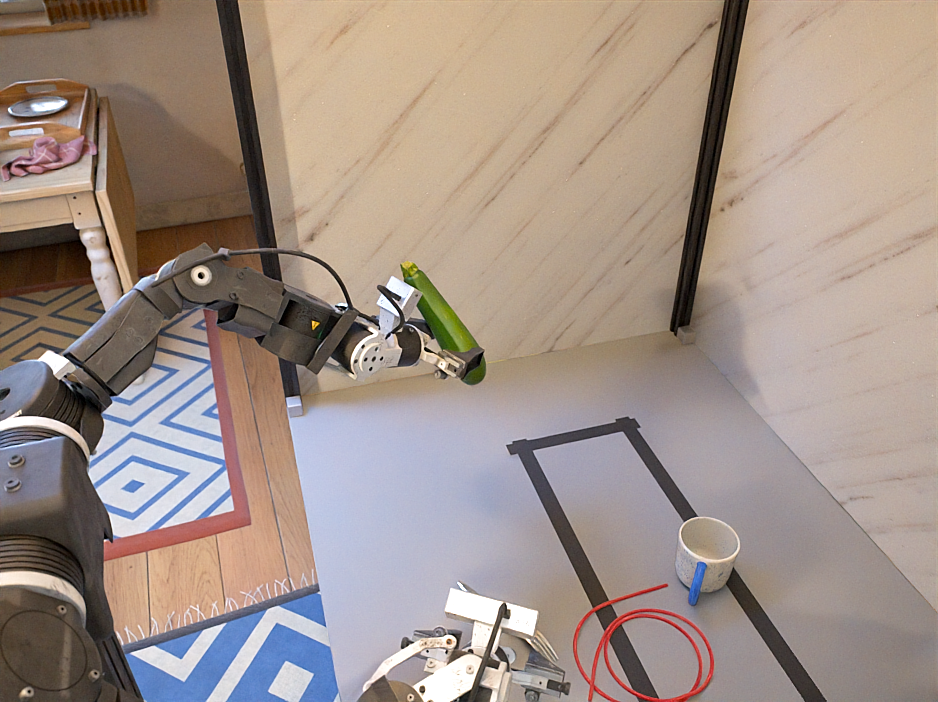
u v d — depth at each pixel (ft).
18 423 2.473
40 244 11.771
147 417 8.687
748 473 4.713
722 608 3.969
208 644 6.466
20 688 1.811
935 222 3.560
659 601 4.003
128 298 2.825
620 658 3.750
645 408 5.185
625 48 4.582
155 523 7.485
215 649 6.430
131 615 6.708
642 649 3.788
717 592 4.045
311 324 3.185
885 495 4.157
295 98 4.220
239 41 3.900
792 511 4.476
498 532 4.361
